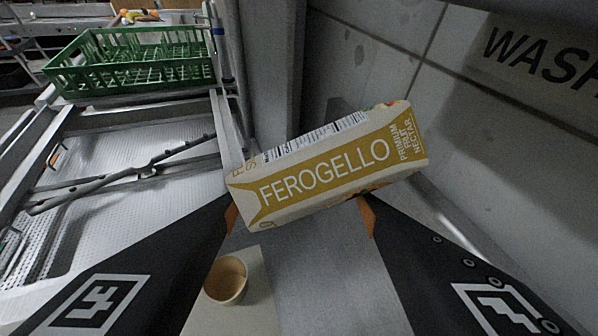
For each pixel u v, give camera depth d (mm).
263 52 323
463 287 63
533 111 107
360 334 299
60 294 61
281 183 105
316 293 333
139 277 65
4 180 477
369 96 220
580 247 102
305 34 327
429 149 168
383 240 94
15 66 2271
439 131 156
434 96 154
